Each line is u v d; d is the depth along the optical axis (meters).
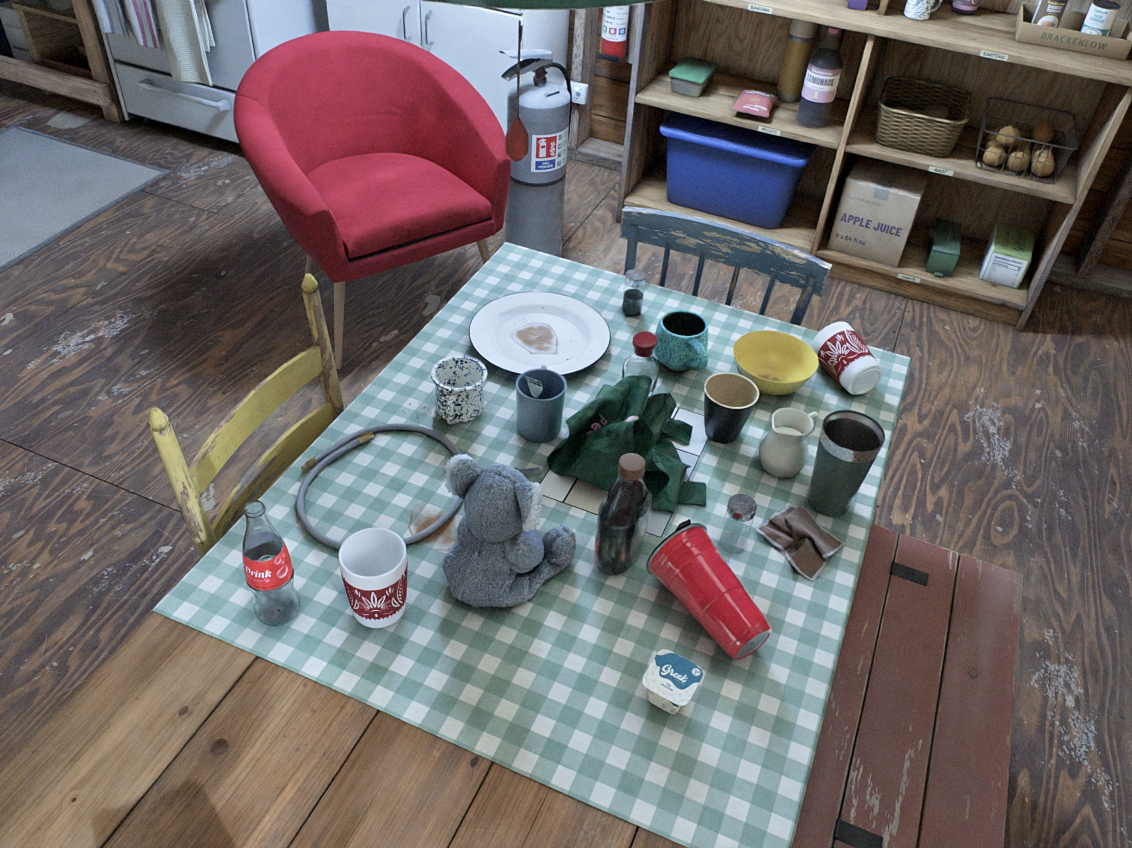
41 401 2.614
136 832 1.023
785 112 3.208
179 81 3.499
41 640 2.045
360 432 1.503
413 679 1.185
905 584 1.742
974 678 1.597
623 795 1.089
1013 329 3.196
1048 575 2.376
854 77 3.275
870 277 3.308
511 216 3.170
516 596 1.257
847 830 1.382
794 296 3.261
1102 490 2.625
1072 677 2.149
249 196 3.530
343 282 2.667
